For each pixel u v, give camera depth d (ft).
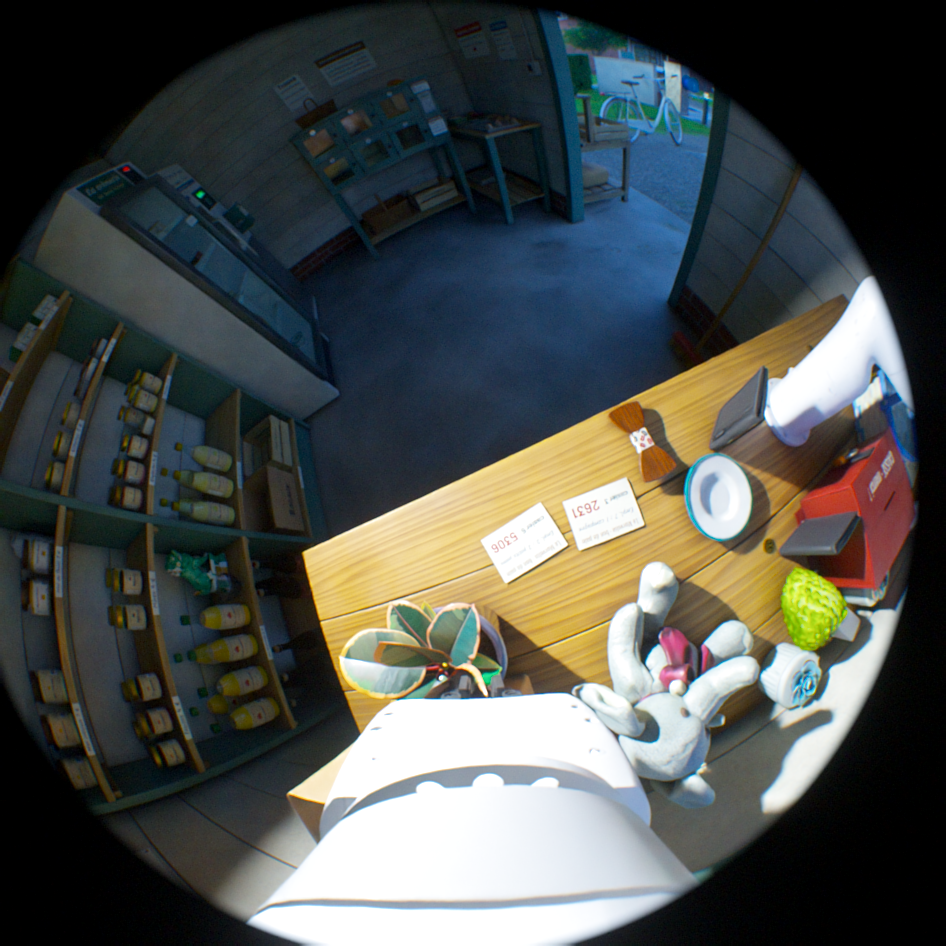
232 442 3.780
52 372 1.494
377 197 5.465
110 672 1.422
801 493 0.774
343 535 1.618
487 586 1.294
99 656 1.393
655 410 1.189
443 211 6.655
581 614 1.121
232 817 0.856
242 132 2.874
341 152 3.703
